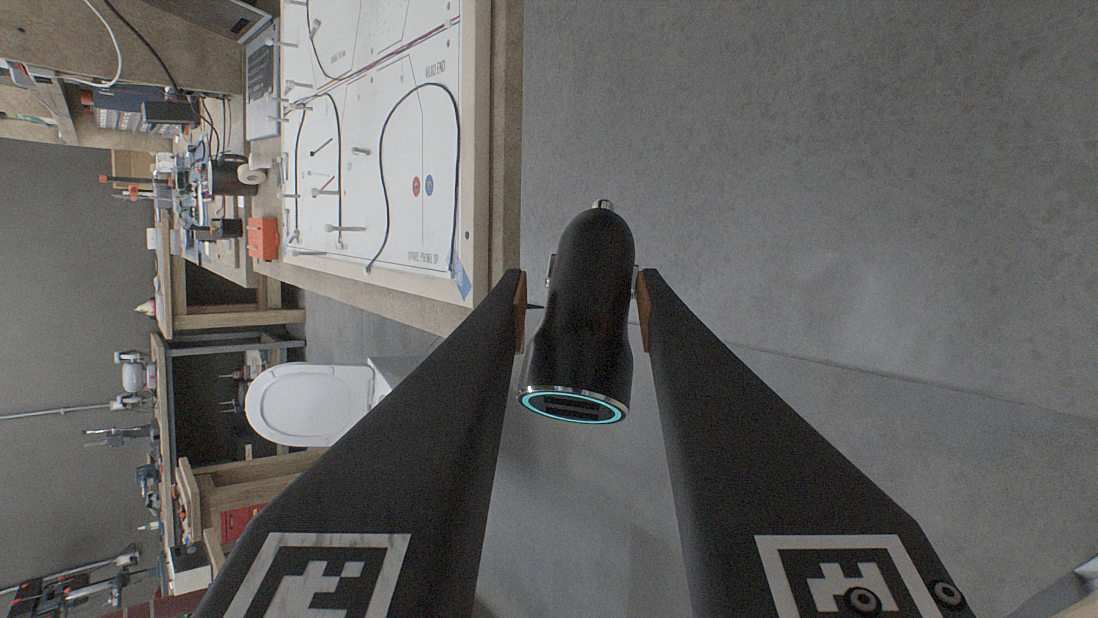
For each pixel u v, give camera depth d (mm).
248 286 1674
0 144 3992
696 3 352
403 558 69
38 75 1418
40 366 4191
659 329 126
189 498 2967
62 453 4307
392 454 86
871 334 280
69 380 4281
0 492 4179
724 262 344
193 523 2945
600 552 1930
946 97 251
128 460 4524
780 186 314
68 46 1417
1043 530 1006
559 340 143
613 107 411
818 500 77
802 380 1347
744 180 331
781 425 92
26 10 1384
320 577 67
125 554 4547
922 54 257
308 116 1062
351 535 72
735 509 76
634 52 394
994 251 240
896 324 271
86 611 4501
